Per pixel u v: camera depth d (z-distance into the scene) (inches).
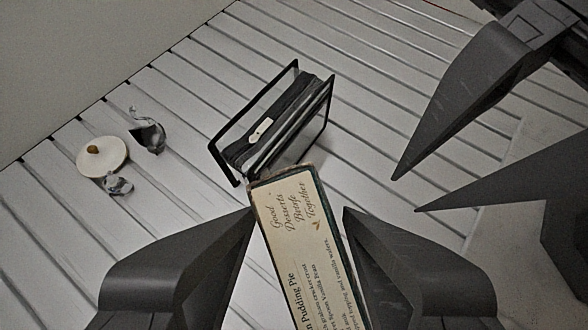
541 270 15.38
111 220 17.02
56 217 17.07
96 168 17.91
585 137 3.46
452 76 4.47
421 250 3.29
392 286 4.18
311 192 4.73
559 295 14.82
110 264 15.86
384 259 3.50
